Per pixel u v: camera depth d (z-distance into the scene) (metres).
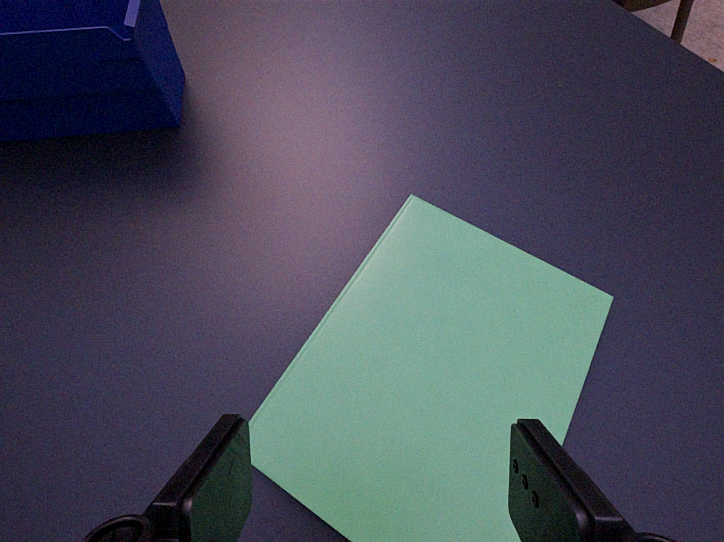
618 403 0.253
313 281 0.290
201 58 0.406
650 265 0.301
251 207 0.320
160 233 0.307
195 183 0.330
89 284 0.285
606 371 0.262
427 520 0.213
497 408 0.240
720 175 0.344
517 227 0.315
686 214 0.324
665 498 0.228
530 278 0.282
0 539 0.214
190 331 0.270
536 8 0.460
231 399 0.250
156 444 0.237
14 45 0.265
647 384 0.259
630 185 0.337
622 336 0.274
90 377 0.255
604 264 0.300
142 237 0.305
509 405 0.241
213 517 0.089
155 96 0.324
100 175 0.333
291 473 0.222
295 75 0.396
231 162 0.342
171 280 0.288
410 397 0.243
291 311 0.278
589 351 0.258
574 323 0.267
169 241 0.303
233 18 0.440
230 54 0.410
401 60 0.410
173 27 0.430
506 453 0.229
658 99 0.389
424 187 0.332
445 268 0.285
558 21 0.448
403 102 0.380
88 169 0.335
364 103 0.379
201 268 0.293
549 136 0.363
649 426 0.246
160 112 0.340
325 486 0.220
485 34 0.434
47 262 0.293
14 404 0.246
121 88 0.309
